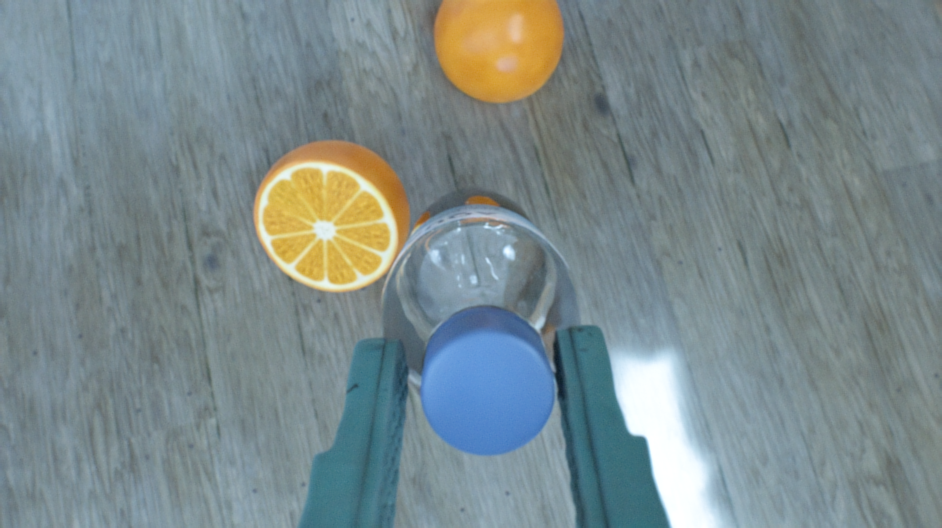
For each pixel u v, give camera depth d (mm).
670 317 465
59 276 448
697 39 517
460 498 431
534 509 432
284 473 428
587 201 481
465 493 431
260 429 433
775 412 455
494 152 486
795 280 477
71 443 424
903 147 506
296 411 437
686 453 445
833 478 447
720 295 471
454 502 430
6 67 480
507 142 488
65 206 459
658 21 519
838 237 486
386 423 131
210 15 498
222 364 441
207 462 427
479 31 441
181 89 484
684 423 449
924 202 497
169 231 459
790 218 487
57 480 419
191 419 432
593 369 138
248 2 502
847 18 530
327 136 482
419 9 509
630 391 452
